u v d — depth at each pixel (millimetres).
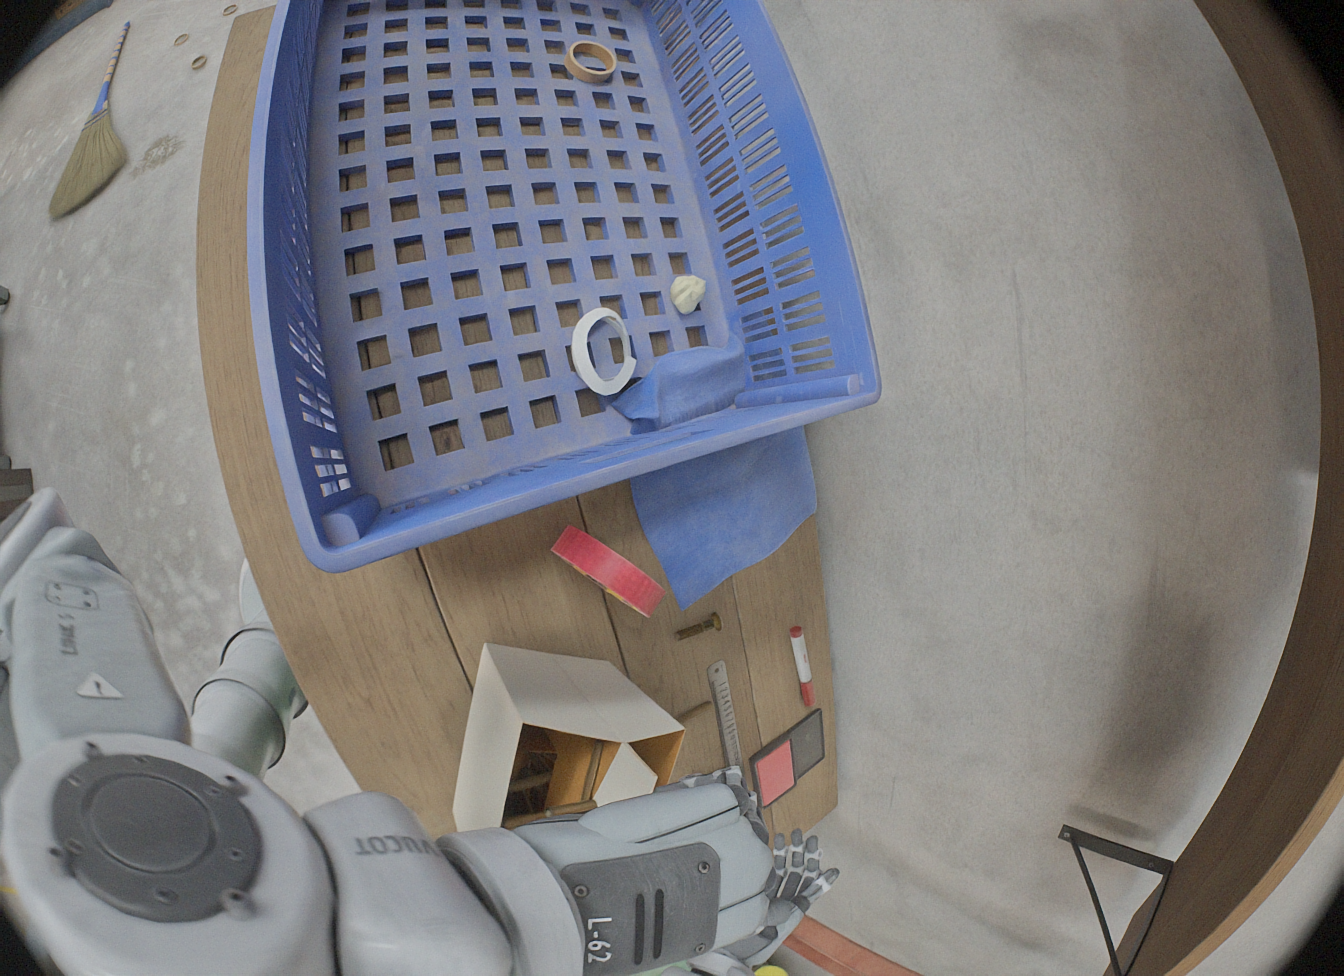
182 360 711
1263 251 109
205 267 238
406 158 311
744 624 555
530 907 61
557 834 84
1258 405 159
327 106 258
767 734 596
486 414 388
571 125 395
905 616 584
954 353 427
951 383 442
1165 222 188
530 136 365
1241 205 111
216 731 290
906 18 284
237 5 456
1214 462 211
